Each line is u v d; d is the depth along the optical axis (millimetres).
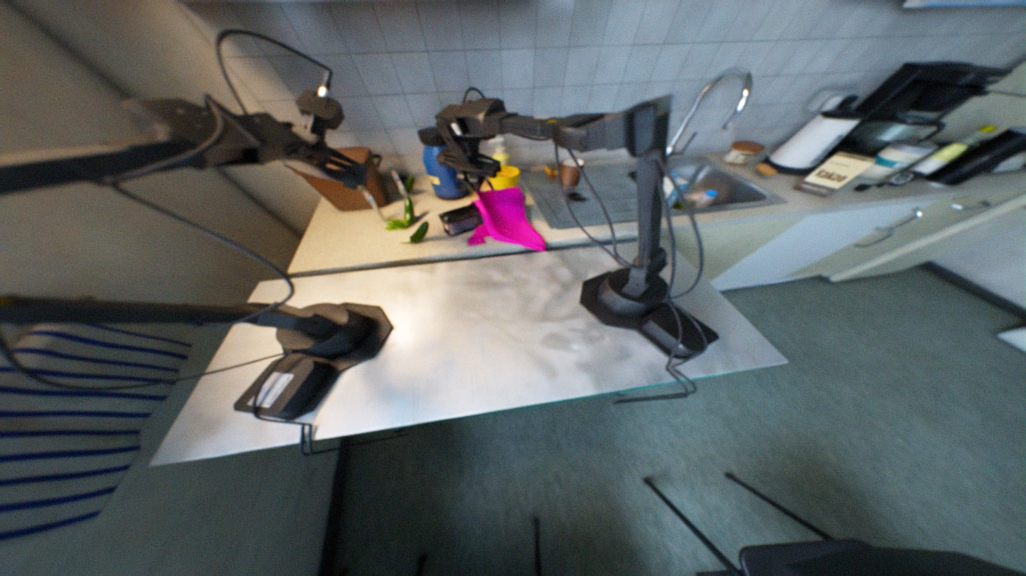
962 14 807
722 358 482
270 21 568
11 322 191
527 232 729
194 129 241
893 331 1468
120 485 477
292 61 632
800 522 759
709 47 765
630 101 867
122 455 435
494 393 441
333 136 801
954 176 879
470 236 735
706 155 1106
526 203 853
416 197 884
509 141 918
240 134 265
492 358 485
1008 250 1511
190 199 727
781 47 800
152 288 595
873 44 841
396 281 620
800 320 1523
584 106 855
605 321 529
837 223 980
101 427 429
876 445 1095
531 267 649
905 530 920
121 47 569
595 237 744
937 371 1310
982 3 645
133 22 541
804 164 940
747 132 1068
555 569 862
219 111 246
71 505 380
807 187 875
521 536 916
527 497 988
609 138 280
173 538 526
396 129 815
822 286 1701
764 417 1171
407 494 996
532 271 640
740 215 798
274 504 742
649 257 415
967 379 1282
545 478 1027
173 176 699
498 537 915
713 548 676
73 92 548
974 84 779
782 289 1686
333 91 700
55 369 393
